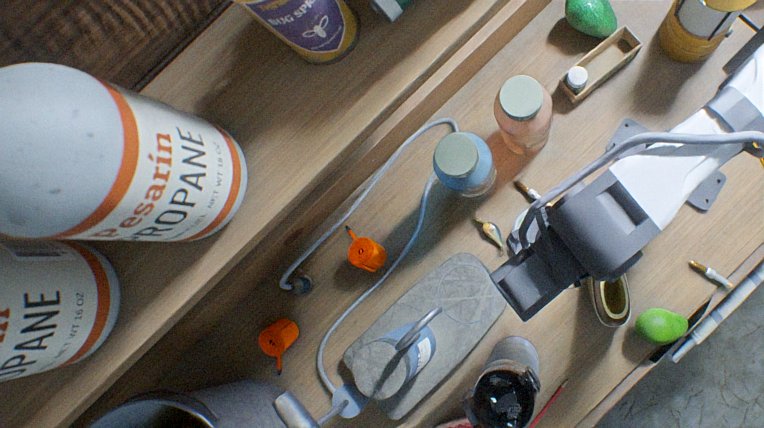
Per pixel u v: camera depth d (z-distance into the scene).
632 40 0.873
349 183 0.868
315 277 0.901
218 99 0.417
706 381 1.632
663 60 0.888
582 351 0.840
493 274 0.478
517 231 0.582
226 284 0.823
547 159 0.886
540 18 0.920
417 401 0.831
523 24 0.904
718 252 0.838
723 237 0.841
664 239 0.850
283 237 0.833
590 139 0.883
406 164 0.911
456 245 0.883
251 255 0.824
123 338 0.399
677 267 0.842
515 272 0.450
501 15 0.833
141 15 0.379
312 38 0.364
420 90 0.831
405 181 0.907
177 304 0.398
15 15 0.317
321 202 0.840
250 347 0.897
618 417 1.645
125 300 0.403
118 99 0.283
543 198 0.442
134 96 0.304
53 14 0.333
